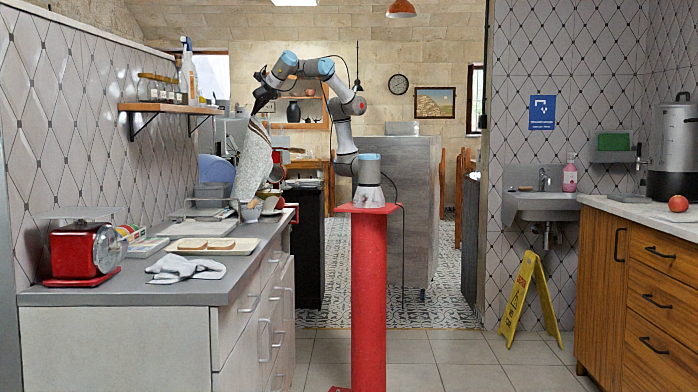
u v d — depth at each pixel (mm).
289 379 2421
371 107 7650
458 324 3465
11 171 1186
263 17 7156
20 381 1225
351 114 2132
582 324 2657
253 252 1566
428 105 7619
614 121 3189
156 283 1257
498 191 3252
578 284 2702
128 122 1768
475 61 7549
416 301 3909
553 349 3091
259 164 2168
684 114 2318
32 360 1221
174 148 2199
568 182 3150
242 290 1450
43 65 1304
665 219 1968
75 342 1215
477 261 3554
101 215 1223
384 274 2201
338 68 7587
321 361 2927
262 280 1745
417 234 3775
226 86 9448
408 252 3808
